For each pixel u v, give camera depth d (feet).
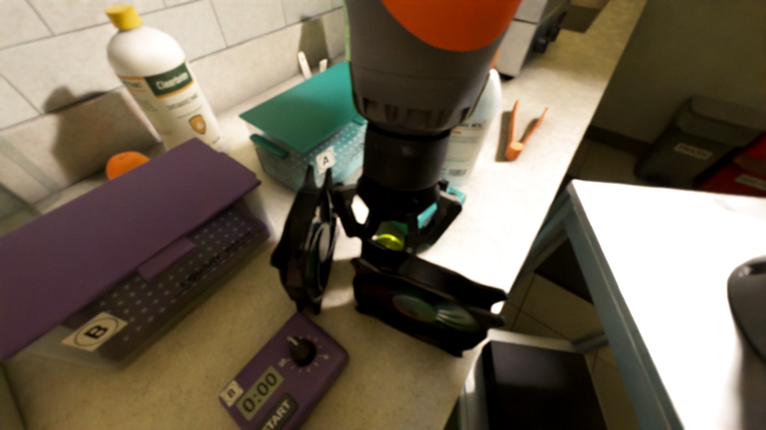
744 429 0.800
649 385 0.926
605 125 6.129
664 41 4.851
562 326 3.806
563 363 2.788
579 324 3.822
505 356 2.832
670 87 5.151
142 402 0.835
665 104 5.332
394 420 0.804
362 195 0.875
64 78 1.251
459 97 0.586
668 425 0.855
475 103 0.700
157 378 0.875
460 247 1.177
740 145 4.463
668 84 5.143
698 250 1.181
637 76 5.333
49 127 1.263
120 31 1.065
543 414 2.525
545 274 4.289
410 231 0.930
